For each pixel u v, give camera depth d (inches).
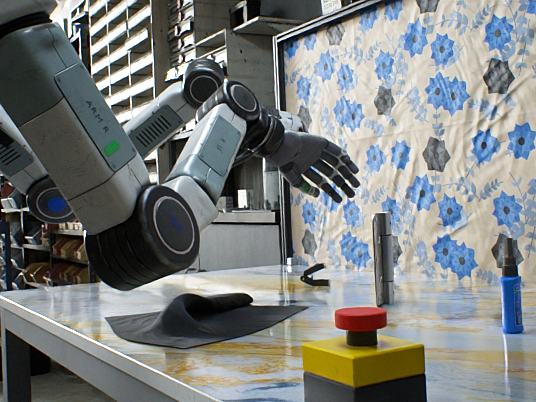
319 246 69.39
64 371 161.37
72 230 171.01
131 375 31.54
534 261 47.97
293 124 48.27
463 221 53.31
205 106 41.22
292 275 62.74
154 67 123.48
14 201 222.26
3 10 27.31
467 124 52.70
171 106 47.07
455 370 26.79
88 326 40.42
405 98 58.34
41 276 210.14
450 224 54.45
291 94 72.86
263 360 29.88
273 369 28.21
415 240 57.81
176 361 30.42
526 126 48.21
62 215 48.88
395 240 59.89
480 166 51.75
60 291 58.29
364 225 63.36
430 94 55.88
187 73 46.65
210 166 35.94
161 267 29.78
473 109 52.16
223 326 38.11
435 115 55.48
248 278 61.87
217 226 95.43
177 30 118.81
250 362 29.61
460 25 53.01
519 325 33.41
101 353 35.11
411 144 57.89
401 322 37.34
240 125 39.71
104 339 36.22
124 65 137.96
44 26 28.33
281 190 73.68
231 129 38.88
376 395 20.49
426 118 56.33
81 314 45.12
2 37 27.66
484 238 51.63
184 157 36.49
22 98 28.50
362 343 21.50
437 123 55.32
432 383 25.10
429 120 56.06
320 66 68.38
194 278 63.84
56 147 29.05
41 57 27.98
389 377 20.75
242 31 105.75
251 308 44.08
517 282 33.35
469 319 37.34
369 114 62.32
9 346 57.84
